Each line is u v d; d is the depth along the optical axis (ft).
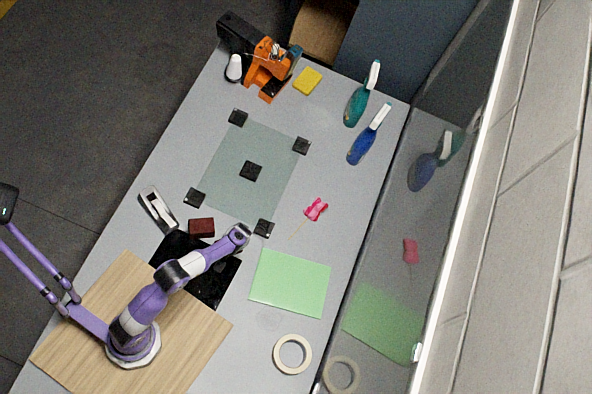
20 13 9.654
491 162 3.102
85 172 8.688
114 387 4.784
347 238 5.890
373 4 5.960
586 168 2.040
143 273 5.242
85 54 9.573
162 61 9.836
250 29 5.999
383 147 6.475
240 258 5.555
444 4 5.628
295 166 6.126
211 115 6.176
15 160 8.532
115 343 4.439
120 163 8.870
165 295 3.990
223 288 5.394
